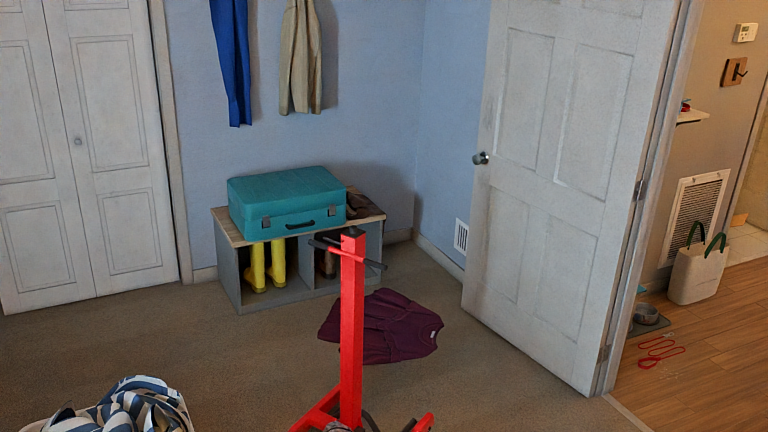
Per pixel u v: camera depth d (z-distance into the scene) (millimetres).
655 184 2632
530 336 3283
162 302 3684
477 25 3400
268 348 3340
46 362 3188
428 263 4173
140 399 2458
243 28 3323
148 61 3301
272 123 3688
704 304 3839
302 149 3837
